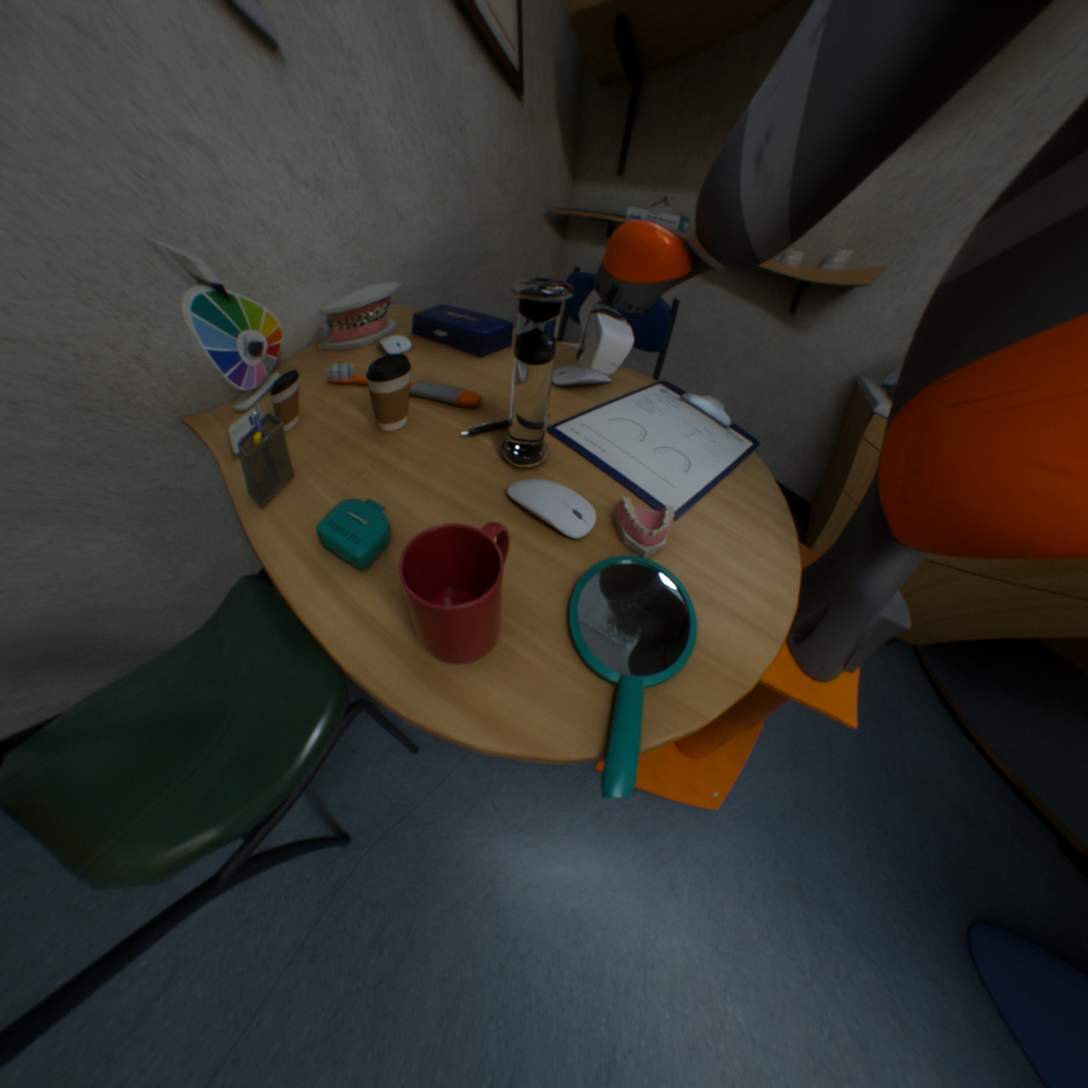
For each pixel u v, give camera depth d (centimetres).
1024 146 81.4
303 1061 57.3
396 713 34.1
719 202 30.9
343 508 43.8
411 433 57.9
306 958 60.7
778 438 158.4
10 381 53.1
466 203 89.8
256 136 57.9
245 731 45.3
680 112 95.6
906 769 94.0
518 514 49.7
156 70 53.1
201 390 62.4
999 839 88.9
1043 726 98.5
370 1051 57.2
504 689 36.1
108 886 38.0
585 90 104.7
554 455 57.3
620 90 100.5
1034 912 82.4
